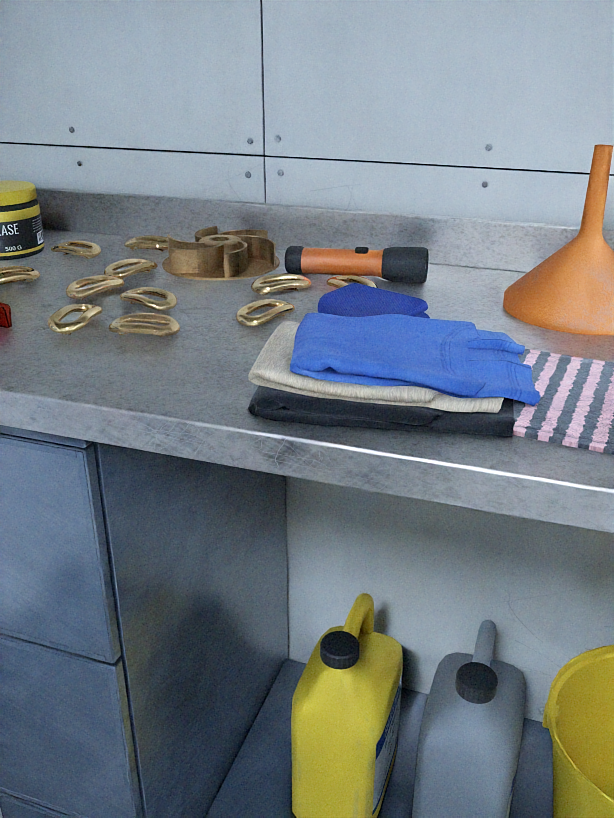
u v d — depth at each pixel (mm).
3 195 1019
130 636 835
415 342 708
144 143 1123
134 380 696
